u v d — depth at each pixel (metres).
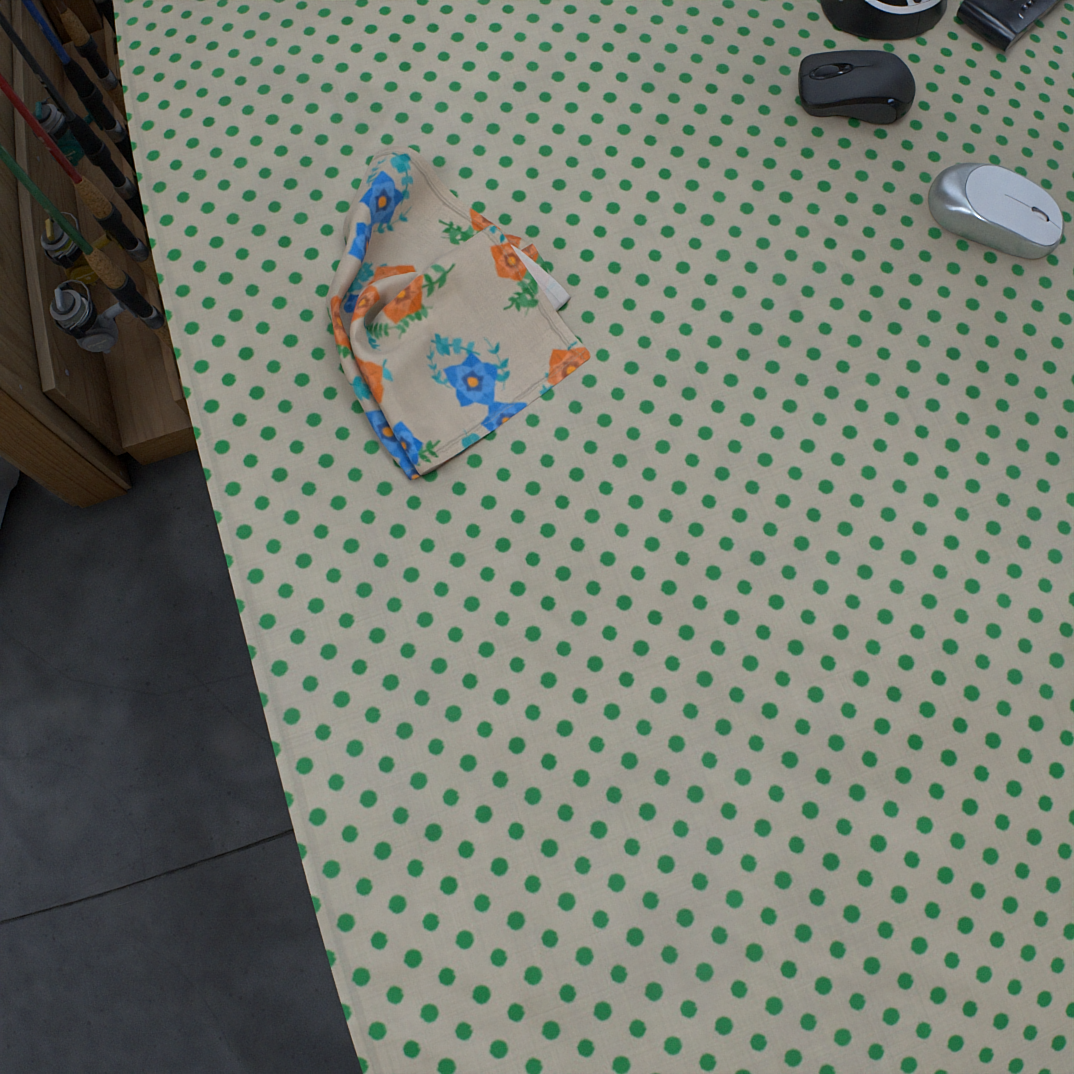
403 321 0.649
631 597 0.622
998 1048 0.546
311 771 0.584
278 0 0.763
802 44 0.762
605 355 0.674
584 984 0.553
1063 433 0.666
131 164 1.422
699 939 0.562
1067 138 0.745
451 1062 0.538
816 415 0.665
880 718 0.604
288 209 0.702
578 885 0.569
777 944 0.563
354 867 0.568
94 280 1.297
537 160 0.721
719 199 0.715
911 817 0.586
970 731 0.603
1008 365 0.681
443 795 0.582
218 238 0.693
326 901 0.562
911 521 0.644
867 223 0.712
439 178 0.713
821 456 0.656
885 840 0.582
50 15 1.697
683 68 0.750
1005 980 0.558
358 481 0.641
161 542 1.488
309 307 0.678
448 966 0.554
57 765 1.383
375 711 0.596
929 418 0.667
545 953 0.557
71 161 1.355
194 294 0.679
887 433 0.662
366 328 0.653
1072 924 0.569
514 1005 0.549
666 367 0.673
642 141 0.728
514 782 0.585
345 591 0.618
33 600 1.455
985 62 0.766
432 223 0.700
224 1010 1.292
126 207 1.577
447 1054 0.539
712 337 0.681
